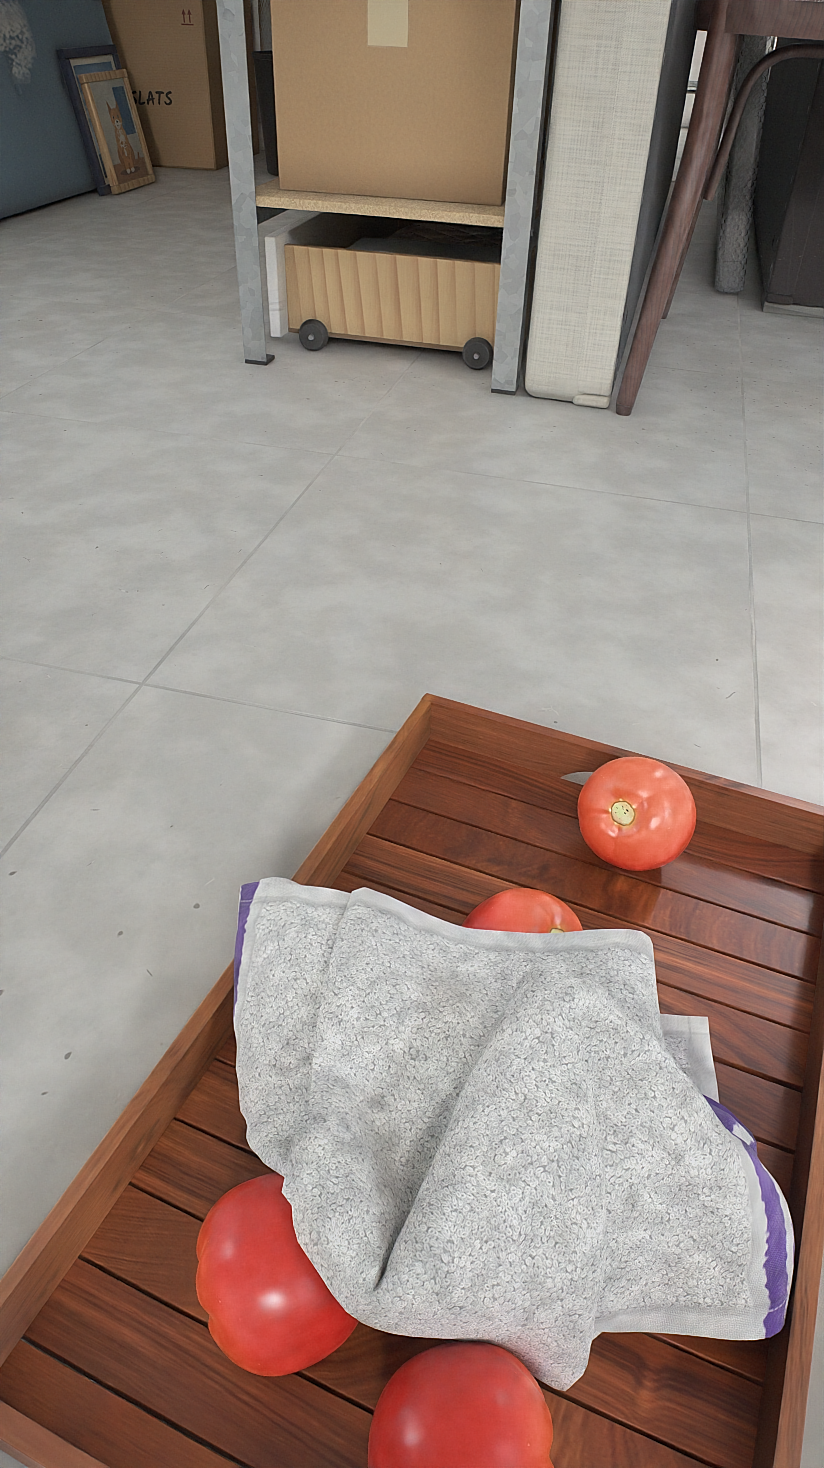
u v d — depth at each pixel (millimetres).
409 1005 392
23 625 760
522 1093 332
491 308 1253
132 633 756
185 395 1179
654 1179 340
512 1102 331
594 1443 337
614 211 1049
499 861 563
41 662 721
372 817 580
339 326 1319
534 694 711
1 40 1876
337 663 733
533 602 815
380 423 1126
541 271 1110
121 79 2223
